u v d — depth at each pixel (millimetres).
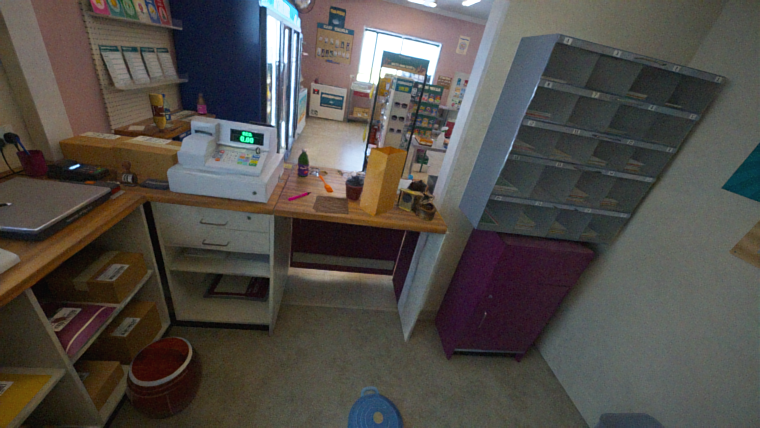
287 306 1933
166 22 2001
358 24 7131
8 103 1137
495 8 1206
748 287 1048
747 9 1135
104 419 1128
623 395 1423
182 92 2342
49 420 1062
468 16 7172
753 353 1016
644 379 1342
